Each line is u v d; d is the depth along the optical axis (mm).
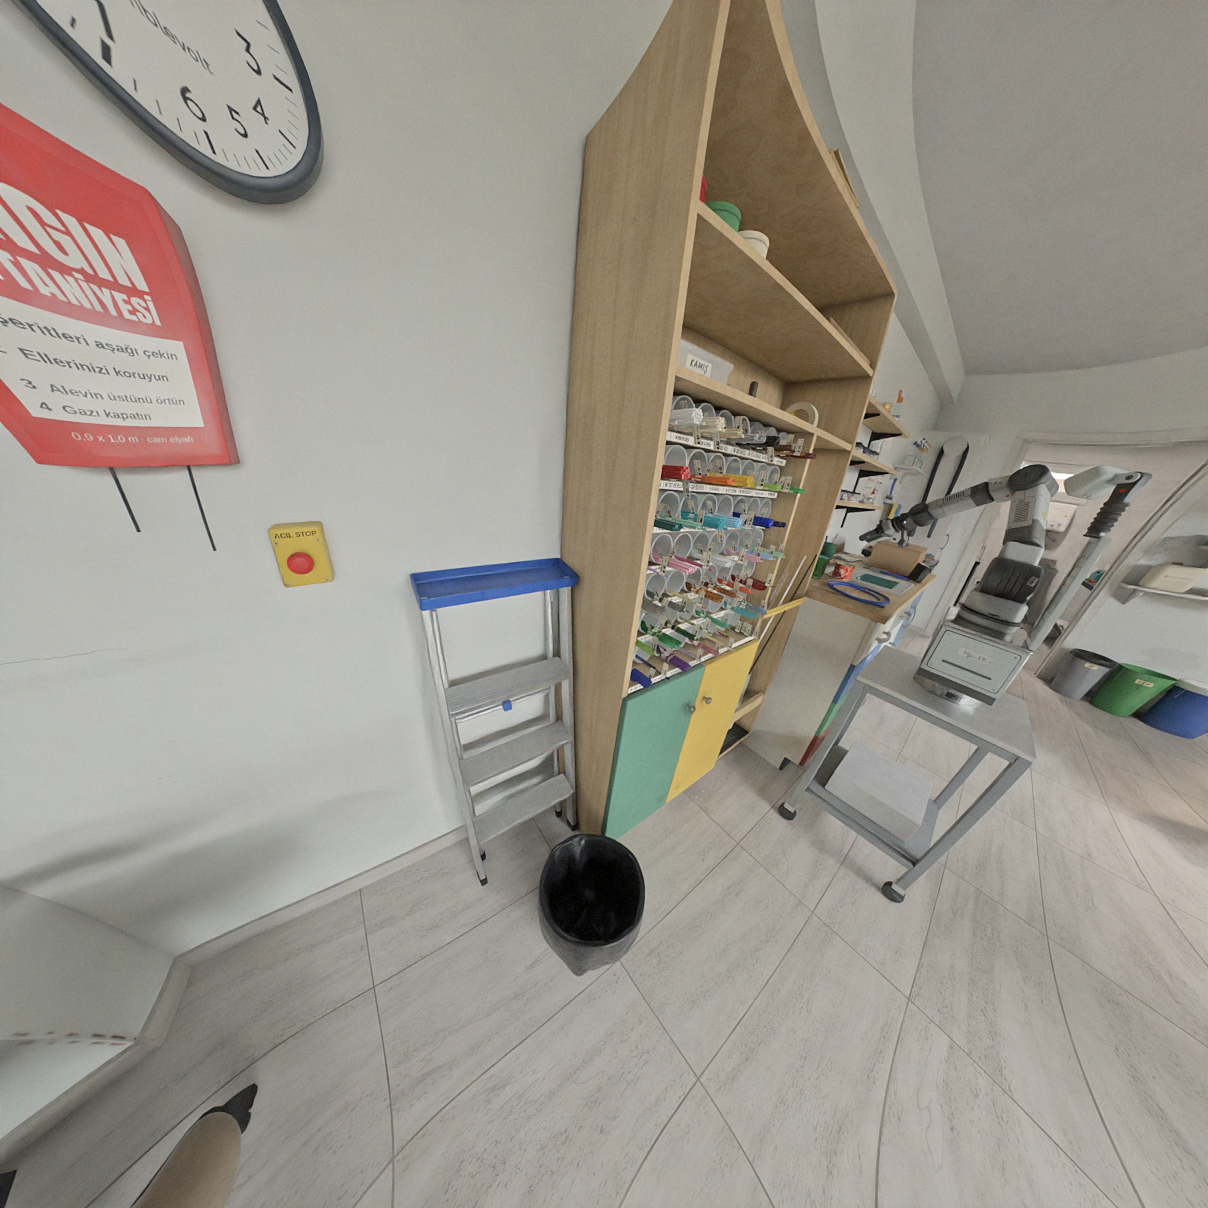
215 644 526
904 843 988
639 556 649
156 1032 583
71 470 348
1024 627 3902
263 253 373
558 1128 555
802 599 1275
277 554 502
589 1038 691
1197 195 1066
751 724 1607
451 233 489
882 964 834
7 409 290
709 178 569
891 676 995
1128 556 2047
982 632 782
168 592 458
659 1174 517
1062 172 978
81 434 318
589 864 966
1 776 409
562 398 739
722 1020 732
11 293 274
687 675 912
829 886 1051
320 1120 531
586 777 1050
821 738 1447
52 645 391
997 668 759
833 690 1277
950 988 774
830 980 806
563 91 472
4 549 342
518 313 610
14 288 274
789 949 881
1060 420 2179
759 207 626
